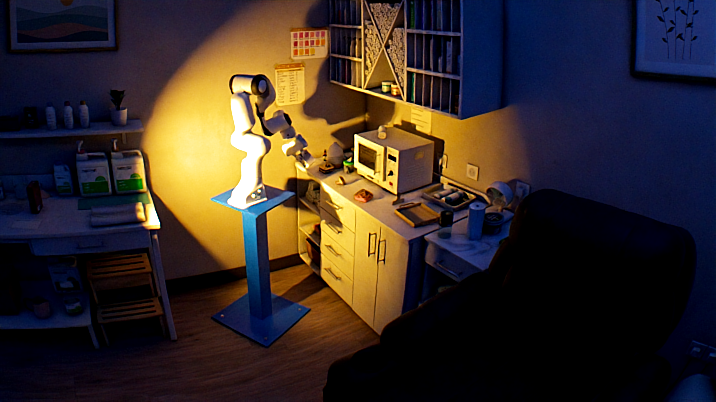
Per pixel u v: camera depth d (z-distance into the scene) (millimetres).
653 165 1209
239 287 2504
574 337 787
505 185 1786
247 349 1869
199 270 2486
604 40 1466
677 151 1123
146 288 2183
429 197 2093
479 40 1879
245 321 2119
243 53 2655
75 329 1829
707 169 993
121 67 2324
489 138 2024
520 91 1862
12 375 1293
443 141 2335
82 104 2113
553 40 1701
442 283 1790
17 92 2046
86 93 2229
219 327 2058
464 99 1838
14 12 2040
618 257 767
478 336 1095
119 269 2014
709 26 1040
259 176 2165
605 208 928
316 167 2694
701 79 1053
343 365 996
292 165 2799
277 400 1470
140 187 2201
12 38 2033
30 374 1348
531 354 934
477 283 1198
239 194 2093
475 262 1459
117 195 2150
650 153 1229
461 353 1012
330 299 2366
